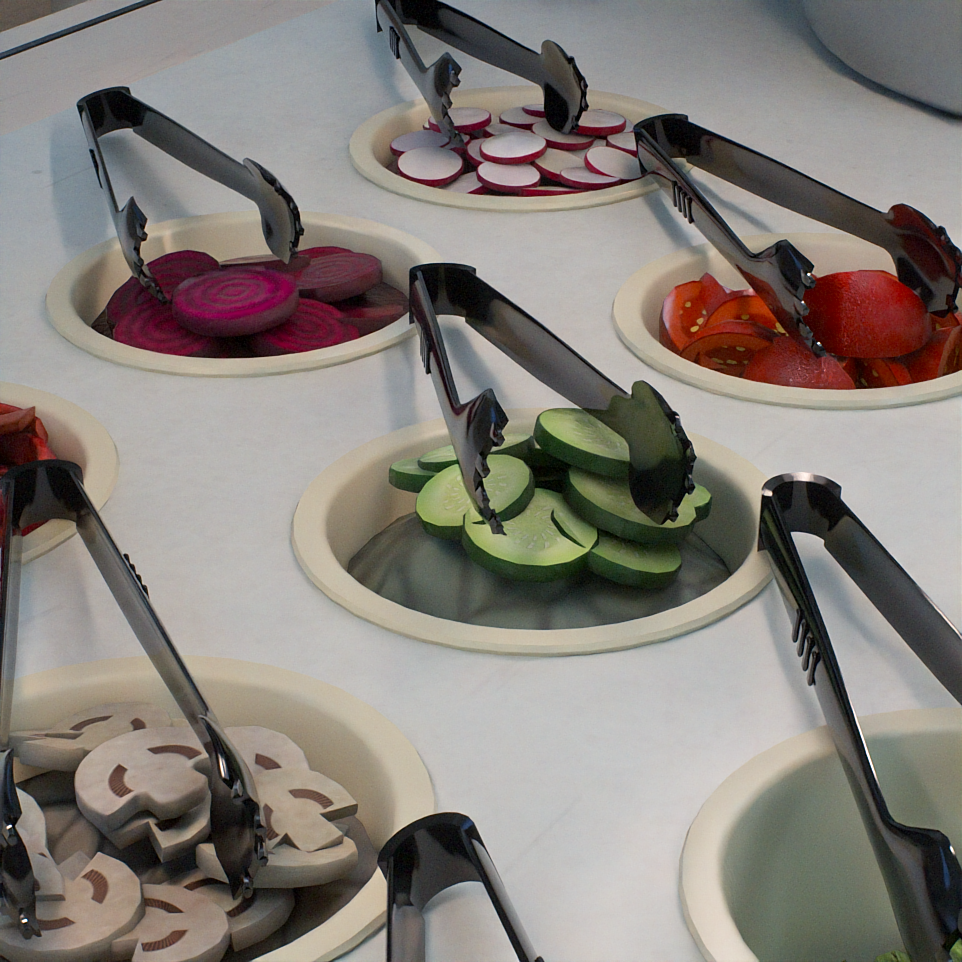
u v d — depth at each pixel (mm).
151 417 862
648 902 609
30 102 1257
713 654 714
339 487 805
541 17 1293
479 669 709
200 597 748
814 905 676
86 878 618
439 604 762
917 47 1122
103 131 1127
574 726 681
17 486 772
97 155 1039
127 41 1350
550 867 623
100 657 717
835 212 959
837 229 1015
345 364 900
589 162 1075
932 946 567
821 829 668
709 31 1267
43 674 702
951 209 1034
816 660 675
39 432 848
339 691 692
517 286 964
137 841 658
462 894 613
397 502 834
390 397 874
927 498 800
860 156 1094
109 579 737
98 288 983
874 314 888
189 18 1388
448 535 760
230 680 699
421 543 789
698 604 733
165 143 1081
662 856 626
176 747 653
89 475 814
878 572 725
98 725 680
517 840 633
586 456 769
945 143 1108
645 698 694
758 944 657
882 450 832
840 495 751
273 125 1142
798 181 977
